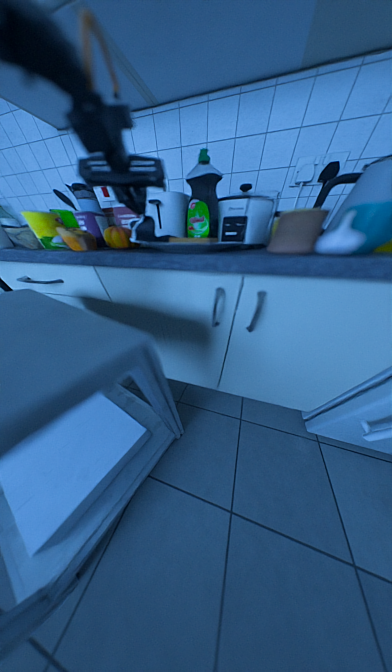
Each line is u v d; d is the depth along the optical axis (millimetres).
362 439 561
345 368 413
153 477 557
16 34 131
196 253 300
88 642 329
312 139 475
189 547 430
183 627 341
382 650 322
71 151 663
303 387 528
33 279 526
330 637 333
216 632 337
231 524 465
